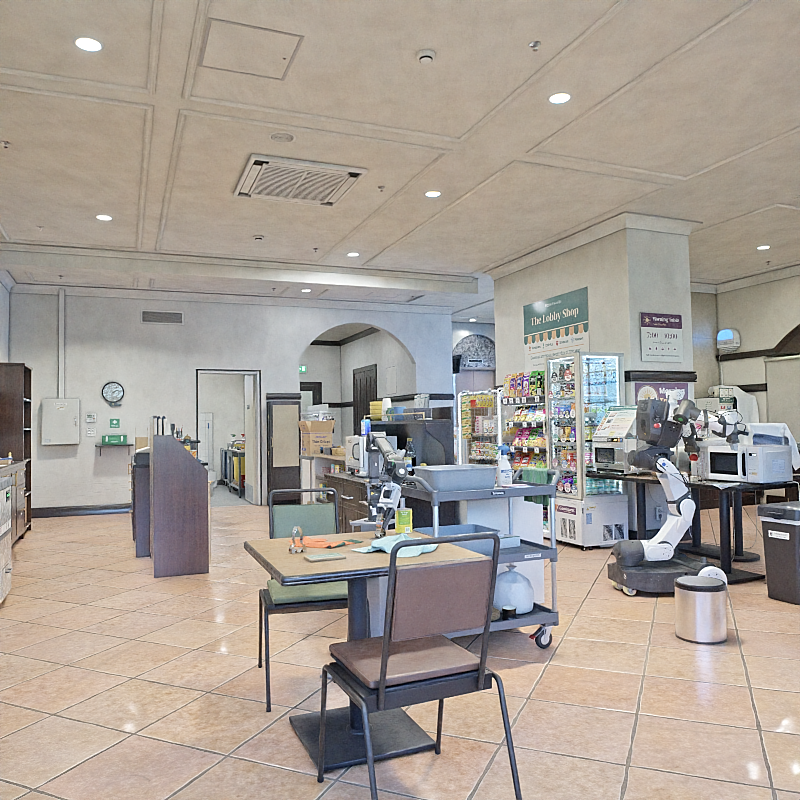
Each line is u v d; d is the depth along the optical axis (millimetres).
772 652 3375
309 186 5523
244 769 2315
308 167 5106
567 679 3092
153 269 7671
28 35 3345
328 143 4756
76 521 8690
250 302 10276
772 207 6245
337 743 2451
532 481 3826
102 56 3562
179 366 9858
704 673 3121
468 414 8529
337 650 2179
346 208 6200
